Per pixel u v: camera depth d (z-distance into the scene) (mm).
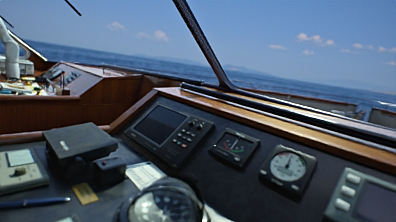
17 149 687
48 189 522
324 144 550
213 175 618
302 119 695
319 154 555
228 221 507
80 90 1630
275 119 731
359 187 446
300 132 616
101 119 1676
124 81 1735
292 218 471
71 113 1515
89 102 1583
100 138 680
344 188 452
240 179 580
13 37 2568
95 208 483
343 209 427
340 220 417
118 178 591
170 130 804
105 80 1627
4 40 1881
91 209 478
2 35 1854
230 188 571
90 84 1644
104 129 928
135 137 842
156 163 730
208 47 1048
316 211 464
